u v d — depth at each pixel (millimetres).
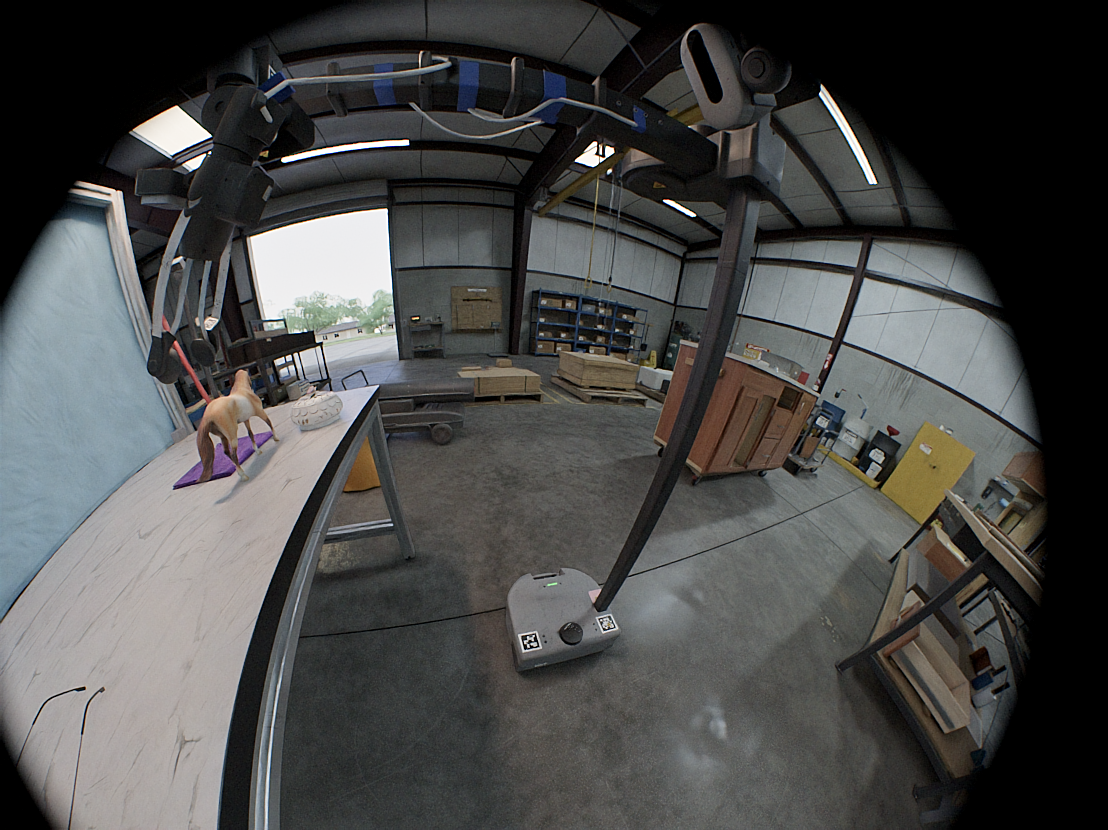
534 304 6131
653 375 3744
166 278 81
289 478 306
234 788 74
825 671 645
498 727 673
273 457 358
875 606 820
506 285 5634
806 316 3141
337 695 694
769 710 602
